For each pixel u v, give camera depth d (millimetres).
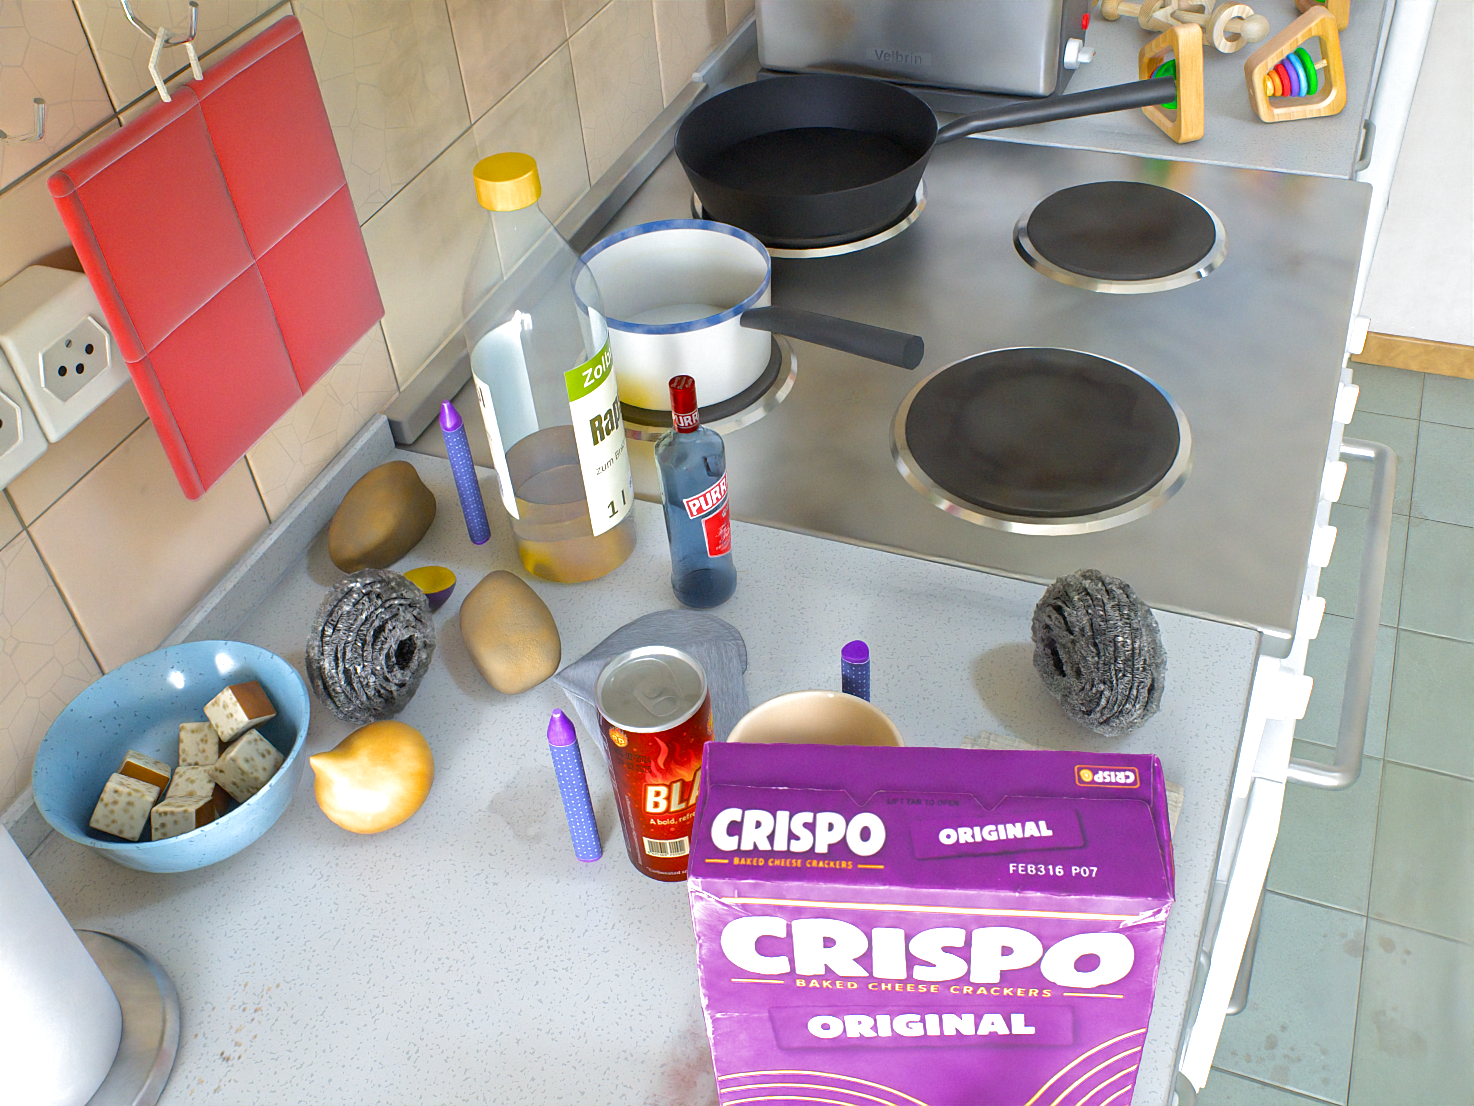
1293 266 1117
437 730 828
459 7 1006
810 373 1059
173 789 770
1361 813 1821
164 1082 673
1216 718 794
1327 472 1068
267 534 921
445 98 1013
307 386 842
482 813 782
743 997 532
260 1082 674
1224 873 1064
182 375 746
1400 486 2266
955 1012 526
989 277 1137
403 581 817
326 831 780
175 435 750
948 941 485
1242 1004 1381
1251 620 846
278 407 821
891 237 1192
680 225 1068
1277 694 918
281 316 809
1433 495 2246
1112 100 1186
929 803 500
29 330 671
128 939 738
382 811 753
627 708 672
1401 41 1642
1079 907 471
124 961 714
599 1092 659
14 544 739
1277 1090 1565
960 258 1160
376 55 931
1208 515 915
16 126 689
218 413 776
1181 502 926
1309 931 1704
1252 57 1260
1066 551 900
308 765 816
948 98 1315
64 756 762
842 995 525
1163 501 926
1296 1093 1561
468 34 1022
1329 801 1837
